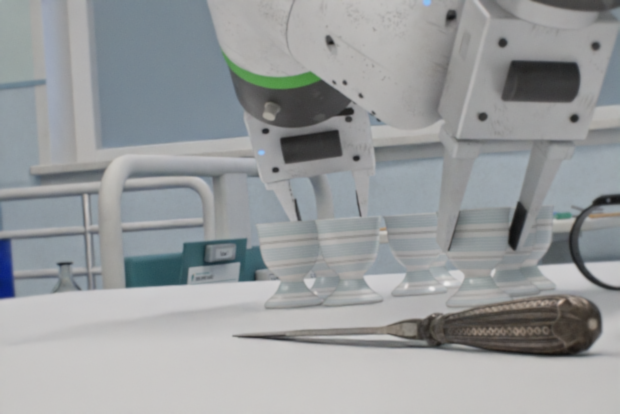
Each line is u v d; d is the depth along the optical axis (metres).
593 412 0.538
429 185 3.687
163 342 1.036
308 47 1.202
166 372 0.807
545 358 0.747
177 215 3.888
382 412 0.577
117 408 0.650
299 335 0.955
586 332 0.737
